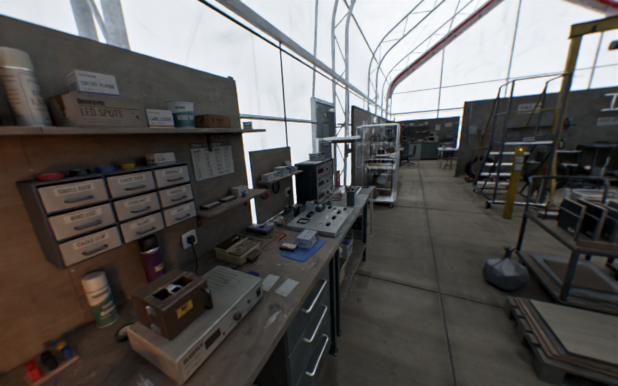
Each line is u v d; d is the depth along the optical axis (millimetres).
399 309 1921
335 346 1545
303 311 1042
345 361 1509
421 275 2351
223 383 597
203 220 1272
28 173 678
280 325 771
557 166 4729
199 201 1240
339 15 4148
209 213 1099
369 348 1590
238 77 1965
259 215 1783
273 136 2522
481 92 10195
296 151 3046
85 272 813
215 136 1313
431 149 10838
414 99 11461
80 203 681
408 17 6574
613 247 1516
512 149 6146
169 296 647
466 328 1702
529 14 8936
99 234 728
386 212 4242
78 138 774
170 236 1099
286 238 1432
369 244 3067
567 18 8518
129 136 914
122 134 768
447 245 2920
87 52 782
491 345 1559
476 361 1459
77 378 633
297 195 2291
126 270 933
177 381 591
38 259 707
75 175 720
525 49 9226
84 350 720
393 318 1832
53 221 631
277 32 1891
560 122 3366
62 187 644
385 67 9143
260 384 1043
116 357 689
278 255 1231
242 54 1995
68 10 990
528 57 9244
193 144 1181
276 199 1998
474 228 3361
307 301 1079
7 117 636
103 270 862
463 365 1439
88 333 785
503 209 4046
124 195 787
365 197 2408
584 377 1332
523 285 1990
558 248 2700
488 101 6127
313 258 1180
